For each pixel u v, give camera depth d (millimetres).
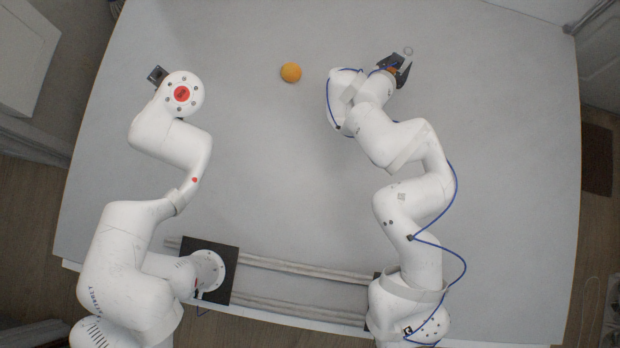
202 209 1160
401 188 708
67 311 1778
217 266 1070
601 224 1837
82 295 458
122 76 1241
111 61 1253
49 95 1413
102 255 475
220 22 1272
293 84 1227
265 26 1266
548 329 1082
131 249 498
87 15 1535
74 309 1781
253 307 1109
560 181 1167
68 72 1511
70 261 1135
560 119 1206
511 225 1144
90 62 1658
